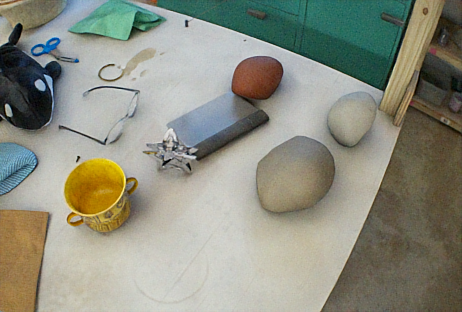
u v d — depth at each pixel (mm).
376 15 1462
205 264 468
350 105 555
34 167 563
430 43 1434
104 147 596
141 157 582
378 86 1732
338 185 546
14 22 843
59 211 515
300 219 510
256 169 567
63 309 417
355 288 1202
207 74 713
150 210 520
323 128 621
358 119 546
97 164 490
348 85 696
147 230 500
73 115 647
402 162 1566
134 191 541
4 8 767
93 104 664
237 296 439
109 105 661
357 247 1308
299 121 631
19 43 834
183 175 560
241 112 636
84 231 495
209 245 486
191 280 453
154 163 574
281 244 486
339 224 503
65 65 751
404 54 538
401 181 1498
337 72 722
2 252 459
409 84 569
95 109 655
